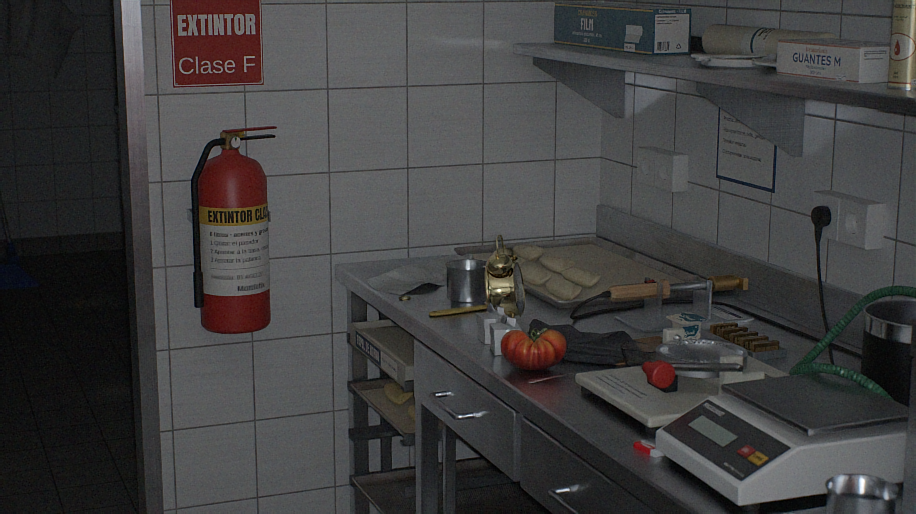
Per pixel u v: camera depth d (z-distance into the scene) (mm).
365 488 3389
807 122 2770
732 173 3031
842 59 2340
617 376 2362
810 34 2636
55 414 5007
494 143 3491
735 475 1867
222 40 3186
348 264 3366
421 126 3410
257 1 3198
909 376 2121
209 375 3335
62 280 7091
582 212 3622
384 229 3427
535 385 2413
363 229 3407
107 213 7794
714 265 3097
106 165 7739
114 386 5336
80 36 7552
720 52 2908
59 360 5680
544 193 3570
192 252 3261
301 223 3345
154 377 3285
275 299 3359
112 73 7653
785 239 2871
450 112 3431
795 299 2820
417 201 3445
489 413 2514
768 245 2930
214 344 3325
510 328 2587
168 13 3132
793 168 2826
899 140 2517
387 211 3421
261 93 3247
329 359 3442
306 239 3358
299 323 3394
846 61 2332
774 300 2890
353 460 3441
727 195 3062
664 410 2185
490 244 3542
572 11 3296
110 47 7621
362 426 3428
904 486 1812
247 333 3350
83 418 4964
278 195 3310
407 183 3426
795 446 1867
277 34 3233
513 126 3501
